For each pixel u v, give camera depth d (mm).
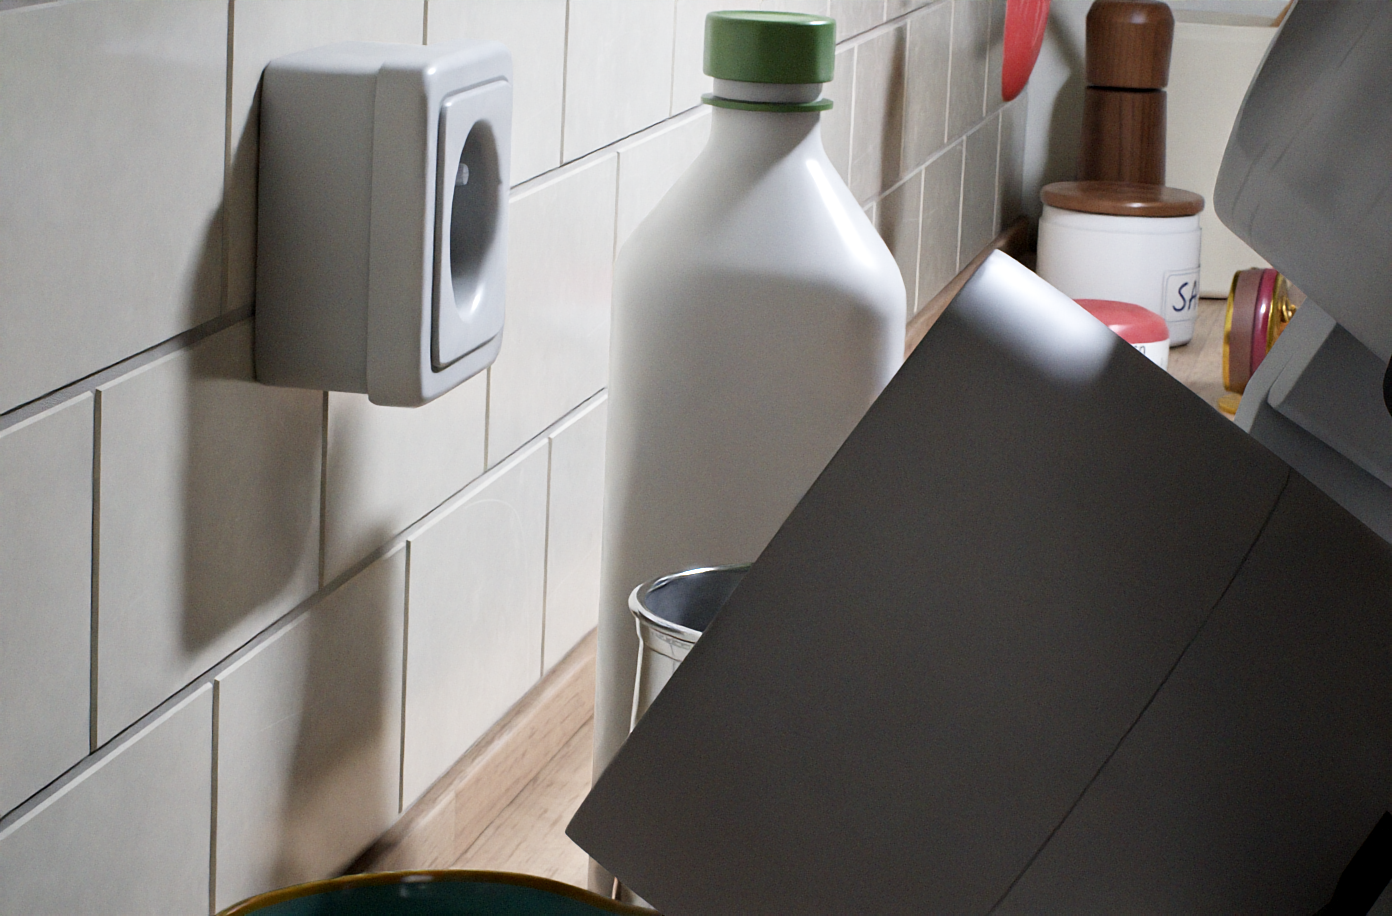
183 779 793
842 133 1572
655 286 901
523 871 1005
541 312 1074
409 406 813
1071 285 1909
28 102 675
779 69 907
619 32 1142
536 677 1105
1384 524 399
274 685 851
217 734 813
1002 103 2123
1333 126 400
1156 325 1617
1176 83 2074
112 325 727
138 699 760
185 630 786
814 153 919
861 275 904
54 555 707
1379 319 357
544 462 1093
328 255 807
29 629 697
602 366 1158
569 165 1097
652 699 784
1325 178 393
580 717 1145
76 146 700
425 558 971
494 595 1047
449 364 829
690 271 899
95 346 719
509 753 1058
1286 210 400
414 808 980
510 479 1054
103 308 722
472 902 743
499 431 1037
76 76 697
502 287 863
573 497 1134
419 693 976
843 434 906
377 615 931
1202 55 2067
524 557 1078
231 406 804
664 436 905
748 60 908
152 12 735
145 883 774
